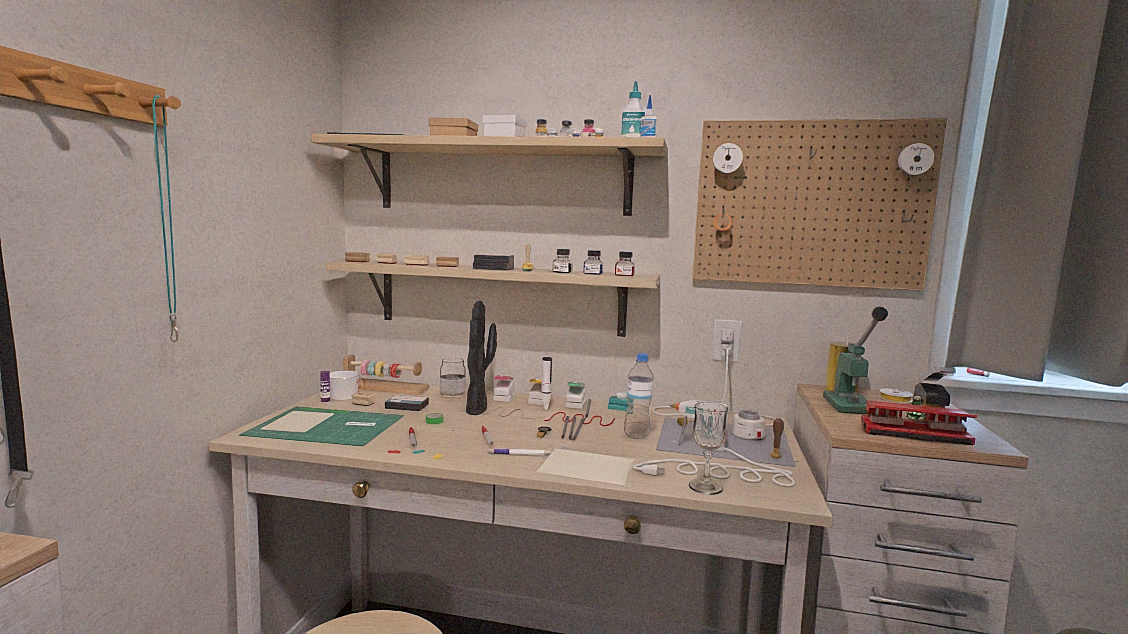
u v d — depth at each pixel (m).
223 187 1.409
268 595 1.664
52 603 0.782
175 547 1.347
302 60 1.656
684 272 1.707
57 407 1.078
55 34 1.039
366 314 1.927
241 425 1.515
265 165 1.539
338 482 1.372
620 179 1.707
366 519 1.976
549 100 1.716
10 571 0.732
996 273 1.485
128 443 1.216
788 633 1.205
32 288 1.026
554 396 1.837
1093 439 1.562
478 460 1.324
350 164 1.866
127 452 1.216
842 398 1.471
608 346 1.781
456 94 1.768
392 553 2.030
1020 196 1.434
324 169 1.779
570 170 1.732
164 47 1.240
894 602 1.231
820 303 1.646
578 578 1.905
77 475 1.122
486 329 1.852
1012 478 1.195
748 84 1.606
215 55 1.366
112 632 1.216
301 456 1.342
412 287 1.882
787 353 1.681
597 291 1.765
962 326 1.530
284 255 1.630
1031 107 1.413
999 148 1.474
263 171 1.533
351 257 1.790
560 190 1.746
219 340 1.427
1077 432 1.567
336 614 1.985
